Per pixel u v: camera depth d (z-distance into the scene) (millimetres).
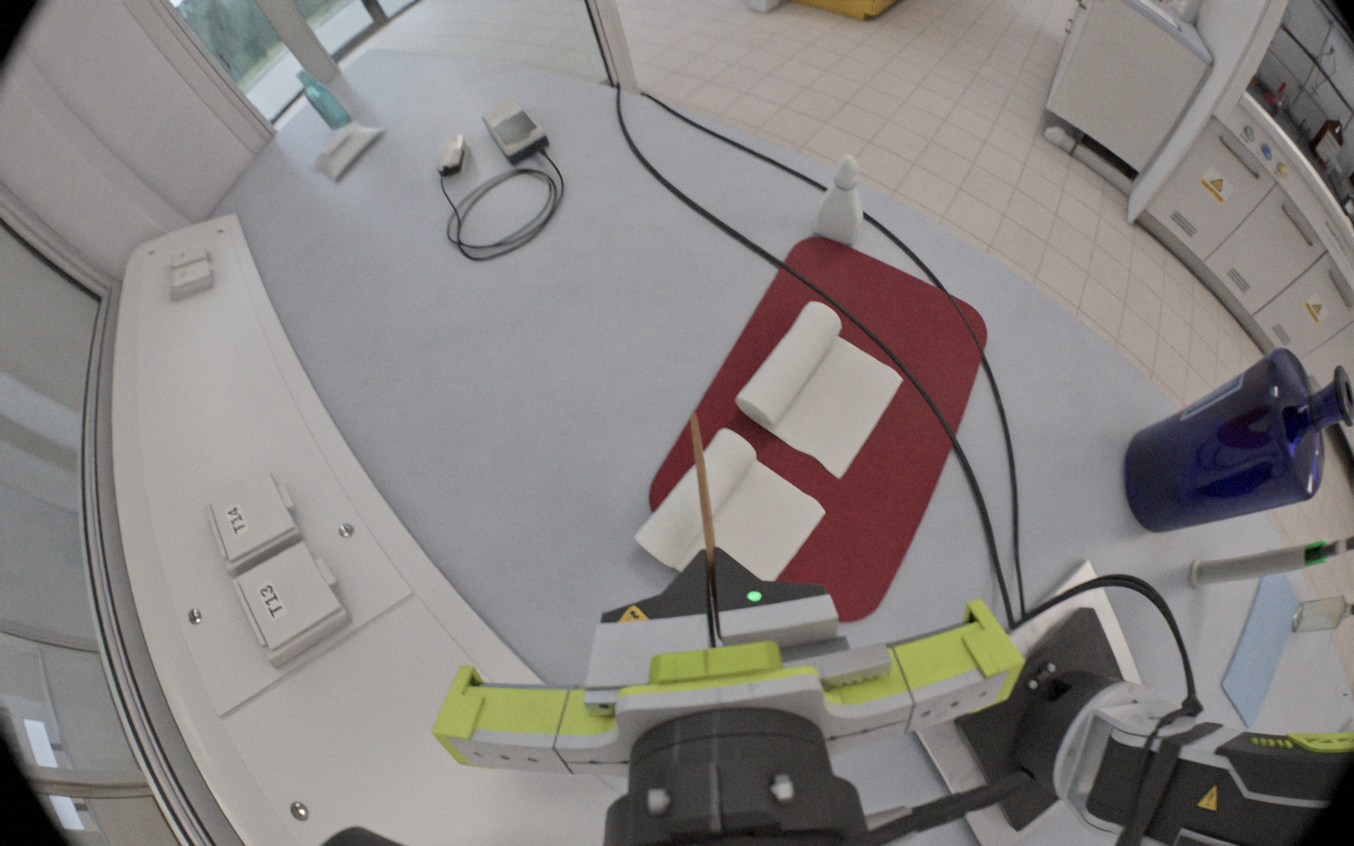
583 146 501
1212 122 674
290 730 191
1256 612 194
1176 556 256
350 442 411
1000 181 1458
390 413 414
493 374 410
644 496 355
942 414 339
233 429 347
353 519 349
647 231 440
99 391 298
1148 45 761
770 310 389
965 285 377
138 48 269
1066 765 161
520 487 370
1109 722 144
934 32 1873
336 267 509
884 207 416
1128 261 1270
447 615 323
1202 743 75
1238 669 180
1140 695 162
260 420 373
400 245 496
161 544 221
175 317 403
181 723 145
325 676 237
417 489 382
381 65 762
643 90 1866
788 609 140
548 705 124
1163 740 97
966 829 220
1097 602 258
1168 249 1257
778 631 133
